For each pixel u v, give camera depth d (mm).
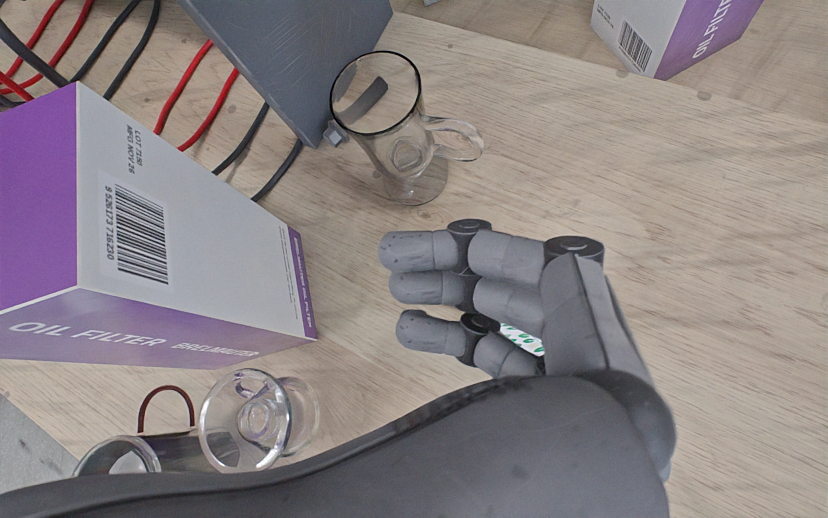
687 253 409
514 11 629
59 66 678
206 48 609
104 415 508
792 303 381
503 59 504
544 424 54
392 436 53
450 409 56
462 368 429
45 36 703
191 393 490
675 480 368
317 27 450
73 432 512
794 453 355
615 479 54
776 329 378
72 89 252
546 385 60
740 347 381
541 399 57
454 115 500
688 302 399
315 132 515
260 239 410
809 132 411
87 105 255
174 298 278
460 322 152
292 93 457
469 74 509
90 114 255
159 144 308
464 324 150
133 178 273
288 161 528
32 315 235
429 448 50
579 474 51
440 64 521
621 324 93
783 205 401
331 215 504
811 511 343
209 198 348
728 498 357
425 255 135
